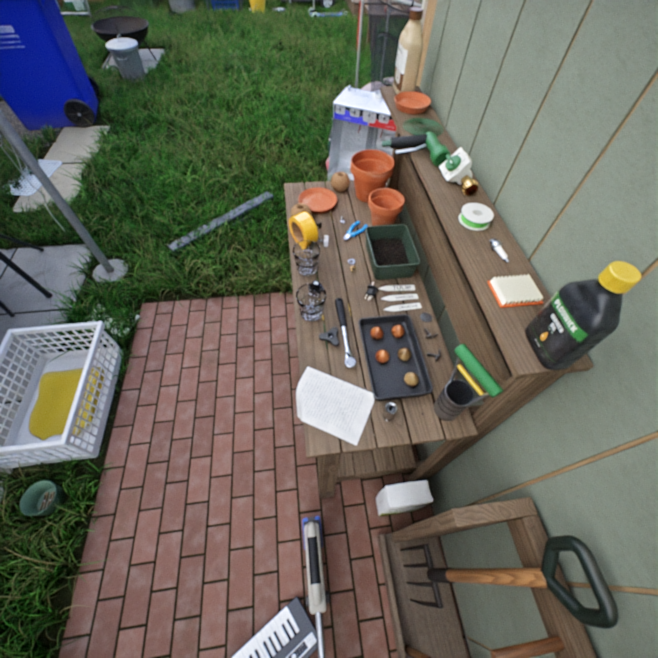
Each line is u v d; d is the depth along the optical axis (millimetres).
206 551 1434
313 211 1351
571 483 695
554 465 739
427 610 1333
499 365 841
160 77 3945
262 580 1385
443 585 1379
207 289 2158
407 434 877
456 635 1294
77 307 2033
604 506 620
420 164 939
